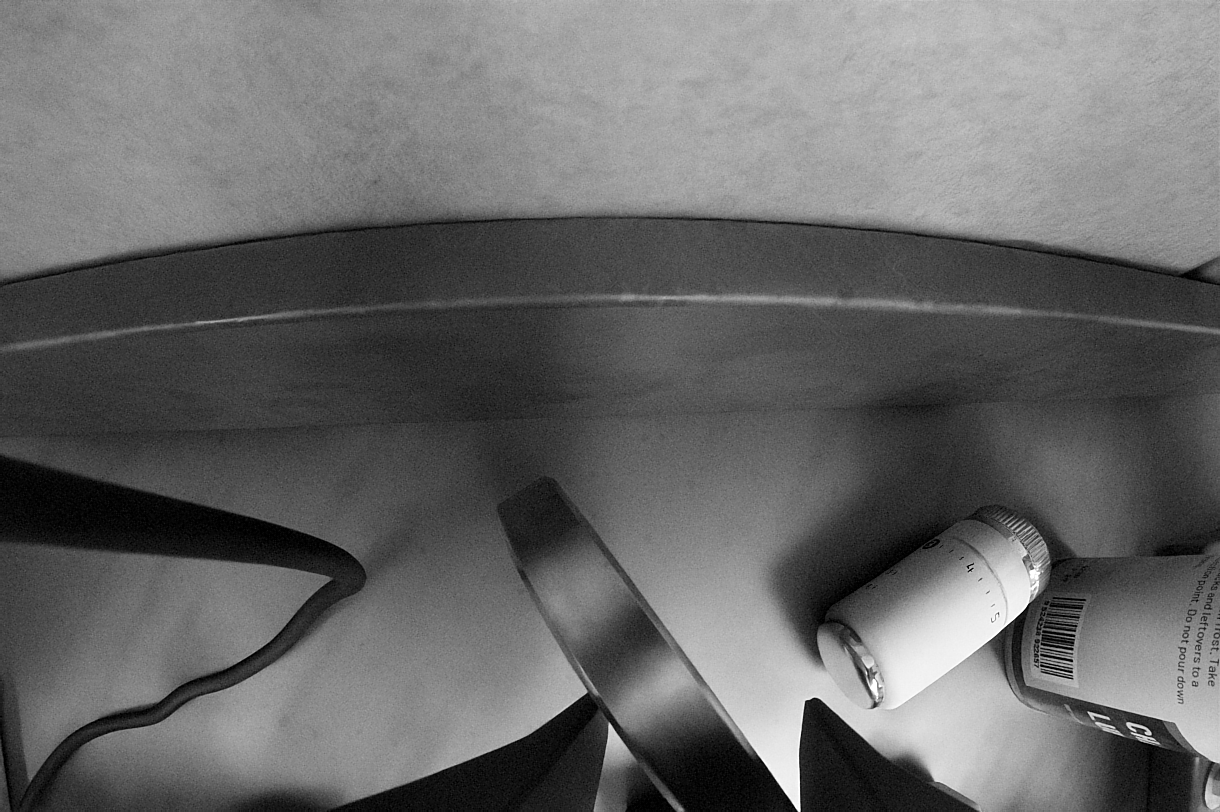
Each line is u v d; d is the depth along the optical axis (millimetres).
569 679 157
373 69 58
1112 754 159
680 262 91
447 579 161
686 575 167
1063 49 51
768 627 165
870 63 60
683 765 64
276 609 153
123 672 141
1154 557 131
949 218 97
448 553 163
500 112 69
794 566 170
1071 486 185
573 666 71
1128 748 160
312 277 85
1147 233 94
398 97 63
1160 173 72
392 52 56
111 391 111
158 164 65
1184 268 109
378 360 108
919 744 158
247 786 138
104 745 133
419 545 162
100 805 127
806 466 178
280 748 142
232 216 83
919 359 127
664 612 164
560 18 54
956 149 75
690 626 163
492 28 54
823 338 110
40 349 80
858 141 76
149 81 50
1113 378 157
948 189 87
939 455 183
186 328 83
